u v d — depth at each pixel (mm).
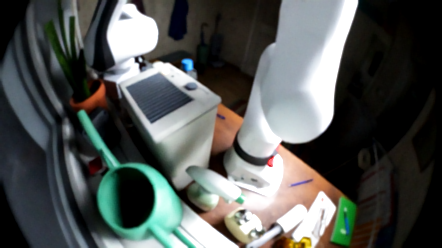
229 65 2825
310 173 471
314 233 296
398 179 345
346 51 1204
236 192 182
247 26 2061
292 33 134
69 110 285
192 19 1883
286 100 143
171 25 1617
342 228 285
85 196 158
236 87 2316
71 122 277
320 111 130
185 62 432
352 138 1143
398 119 779
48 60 144
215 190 187
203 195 239
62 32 107
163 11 1434
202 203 273
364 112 980
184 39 2058
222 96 2103
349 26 950
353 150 1230
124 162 265
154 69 286
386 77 807
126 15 206
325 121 137
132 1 982
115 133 279
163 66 298
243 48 2391
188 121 208
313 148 1647
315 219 331
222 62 2764
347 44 1134
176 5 1412
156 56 1868
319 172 1401
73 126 282
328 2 81
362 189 572
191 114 208
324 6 88
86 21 738
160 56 1925
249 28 2063
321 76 128
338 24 95
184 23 1700
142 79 258
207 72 2543
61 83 221
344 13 81
